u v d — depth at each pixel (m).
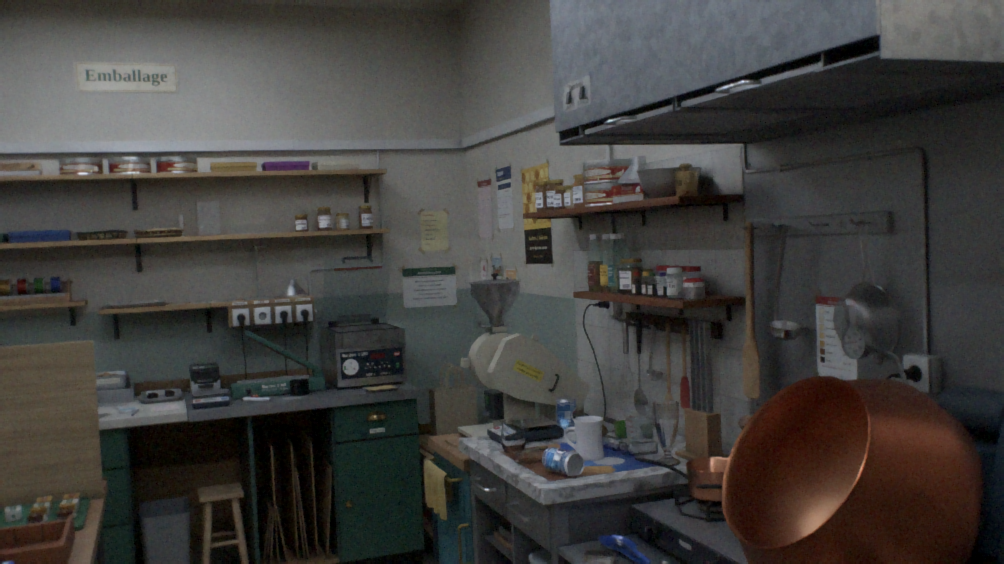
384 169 4.734
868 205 2.252
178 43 4.606
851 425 1.928
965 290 1.995
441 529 3.635
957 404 1.835
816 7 1.489
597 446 2.835
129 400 4.369
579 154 3.773
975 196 1.957
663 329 3.173
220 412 4.088
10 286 4.292
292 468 4.328
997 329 1.925
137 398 4.465
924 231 2.083
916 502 1.523
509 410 3.436
